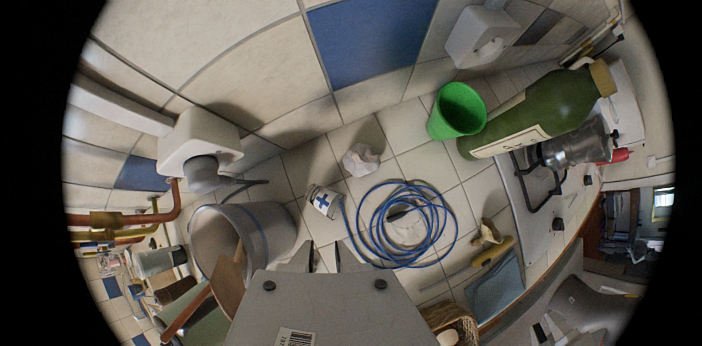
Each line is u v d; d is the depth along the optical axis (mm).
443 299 276
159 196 173
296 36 106
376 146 320
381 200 306
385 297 64
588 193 303
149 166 112
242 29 77
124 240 88
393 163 316
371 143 321
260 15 75
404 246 294
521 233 285
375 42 148
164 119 84
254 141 223
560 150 219
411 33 150
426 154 319
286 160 316
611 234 794
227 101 128
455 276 283
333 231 298
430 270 287
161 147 95
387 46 160
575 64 289
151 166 115
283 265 87
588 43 192
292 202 305
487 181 311
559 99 95
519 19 146
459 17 136
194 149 108
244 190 306
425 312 257
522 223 289
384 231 298
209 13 51
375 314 54
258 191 307
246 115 163
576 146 177
